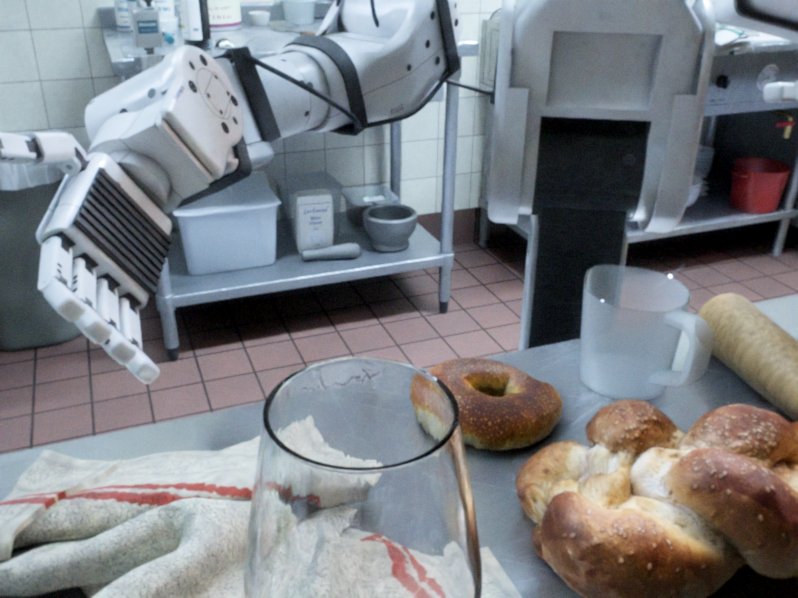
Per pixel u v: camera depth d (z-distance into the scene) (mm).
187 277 2373
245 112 676
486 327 2571
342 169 2878
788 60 2666
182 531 409
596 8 773
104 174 510
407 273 2942
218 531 395
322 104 753
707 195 3184
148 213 545
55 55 2369
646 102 828
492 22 2761
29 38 2324
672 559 396
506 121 833
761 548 404
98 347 2422
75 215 478
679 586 396
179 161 553
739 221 2952
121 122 554
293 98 720
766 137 3164
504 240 3247
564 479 467
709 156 3284
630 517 407
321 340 2480
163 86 562
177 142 542
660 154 842
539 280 927
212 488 448
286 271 2421
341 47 759
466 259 3066
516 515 487
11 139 442
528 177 866
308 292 2786
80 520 437
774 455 447
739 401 603
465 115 2970
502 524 479
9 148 436
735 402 602
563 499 424
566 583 418
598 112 830
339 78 756
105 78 2448
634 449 456
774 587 437
